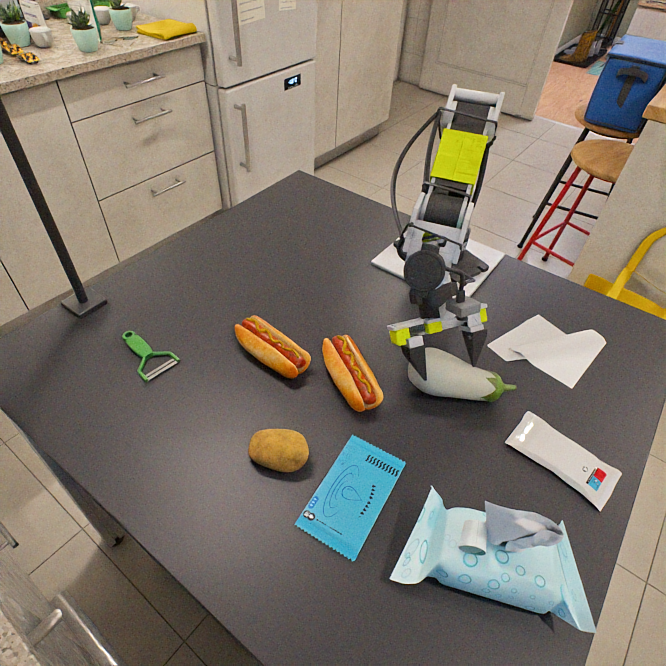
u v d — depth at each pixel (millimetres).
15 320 1886
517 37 3413
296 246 1085
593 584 604
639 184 1556
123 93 1734
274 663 533
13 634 445
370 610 574
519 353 873
